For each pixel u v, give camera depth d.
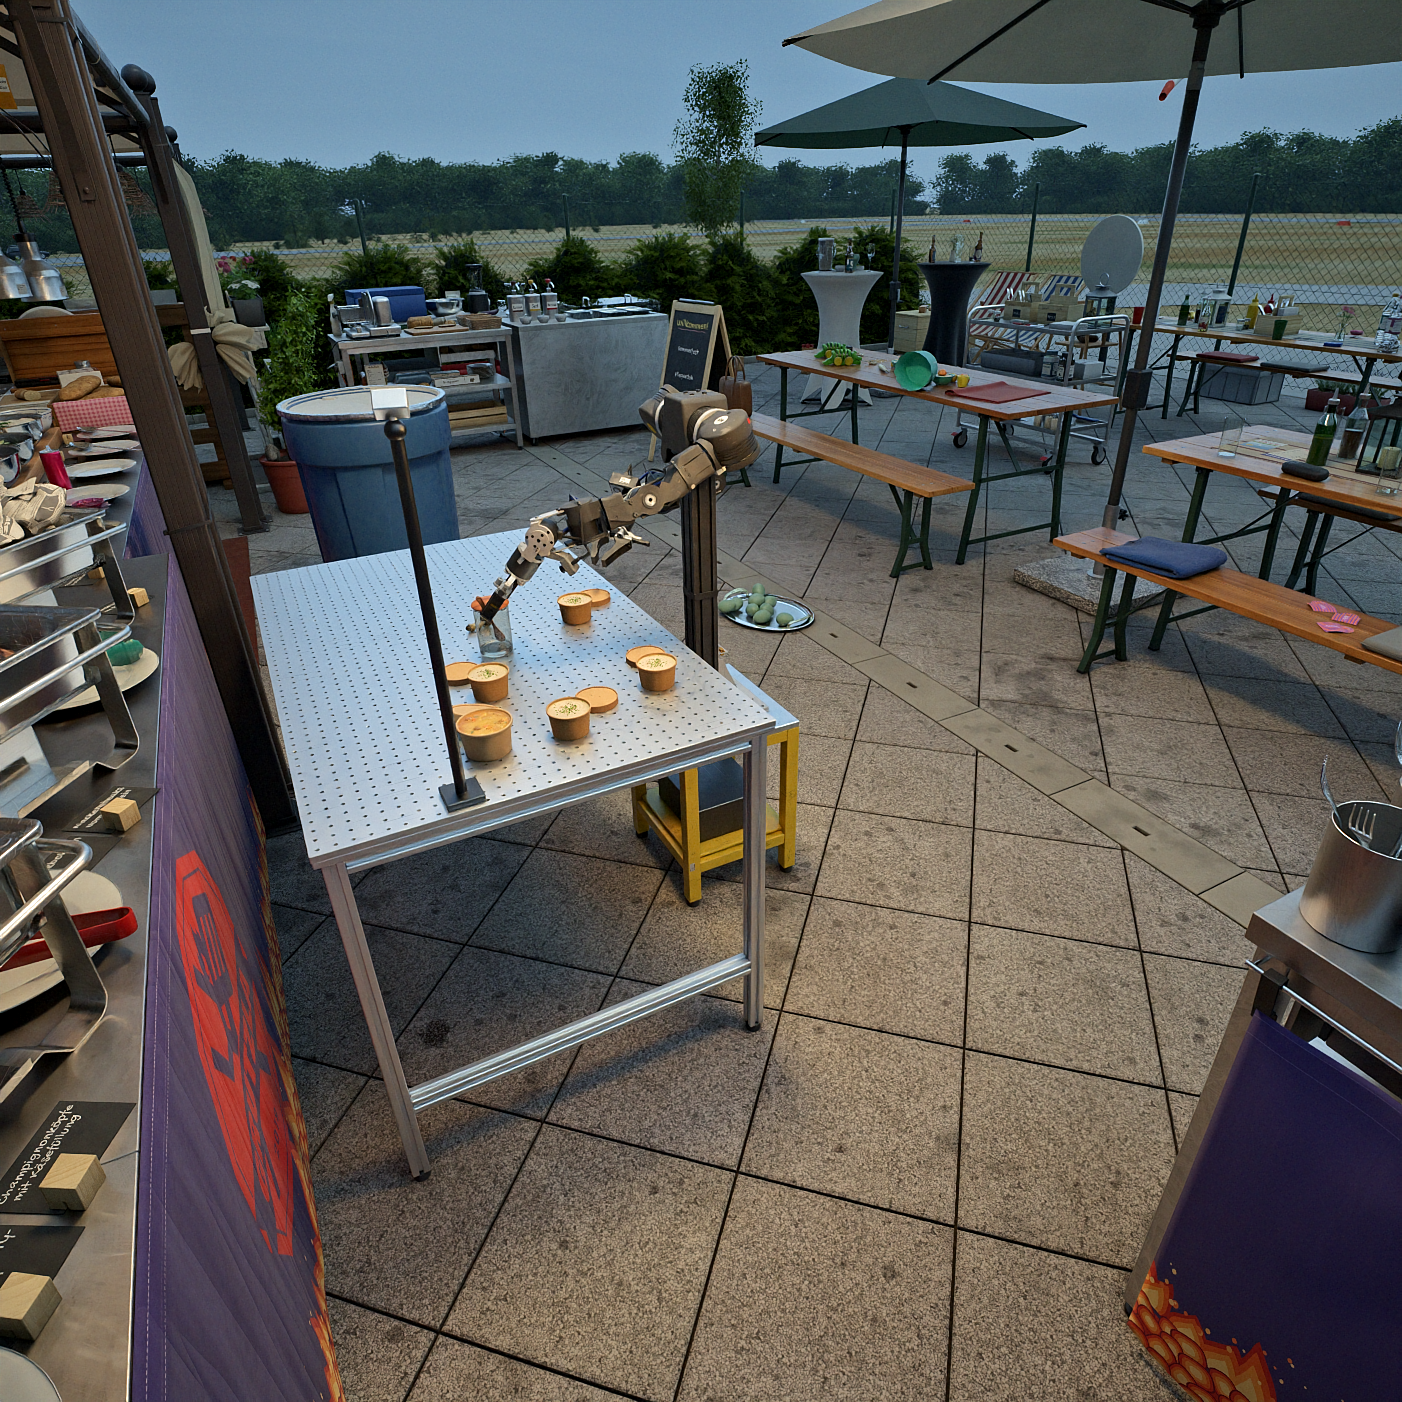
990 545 4.678
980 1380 1.354
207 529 2.222
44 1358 0.623
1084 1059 1.863
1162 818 2.588
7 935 0.714
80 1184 0.711
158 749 1.367
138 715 1.454
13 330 4.395
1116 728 3.032
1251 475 3.007
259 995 1.606
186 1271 0.778
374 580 2.226
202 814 1.547
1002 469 6.002
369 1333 1.431
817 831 2.572
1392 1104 0.935
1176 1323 1.284
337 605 2.088
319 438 3.117
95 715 1.457
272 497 5.834
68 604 1.893
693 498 1.972
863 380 4.735
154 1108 0.820
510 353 6.479
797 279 10.645
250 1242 1.028
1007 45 3.968
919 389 4.453
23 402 3.998
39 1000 0.919
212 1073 1.079
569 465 6.362
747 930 1.824
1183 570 2.908
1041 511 5.180
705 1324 1.434
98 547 1.734
